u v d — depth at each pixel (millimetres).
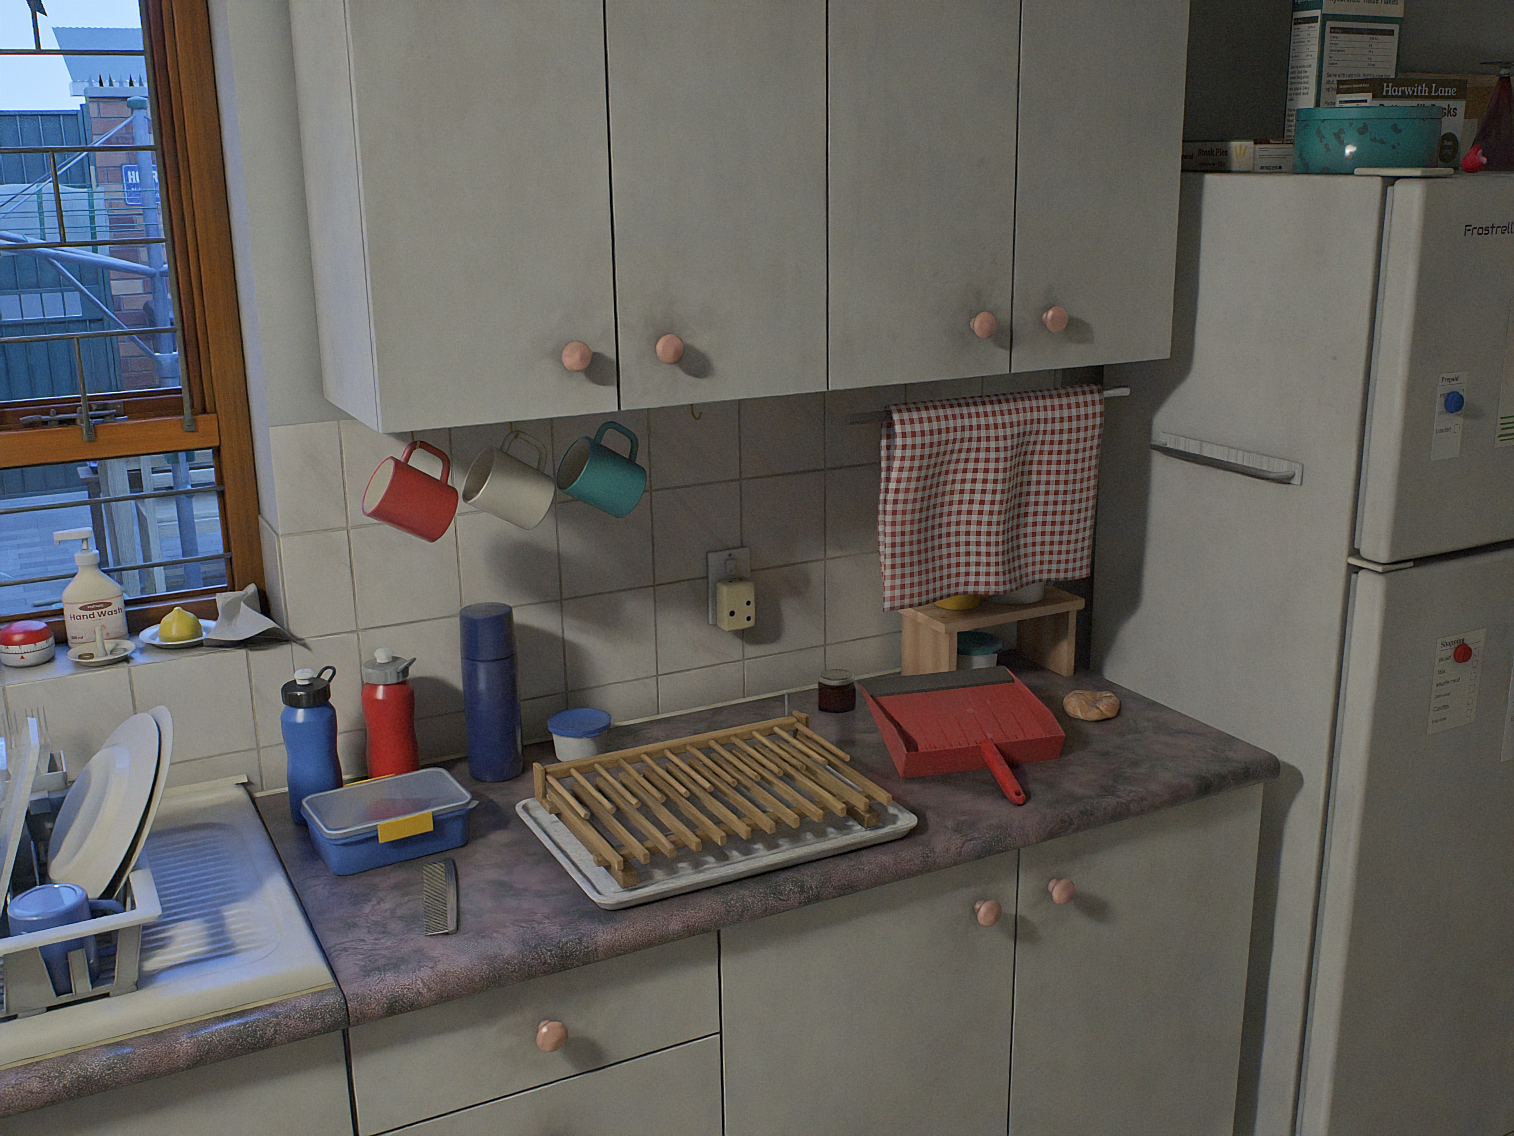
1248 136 2644
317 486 2033
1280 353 2159
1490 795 2286
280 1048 1585
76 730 1961
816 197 1923
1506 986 2432
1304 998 2299
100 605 2031
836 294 1970
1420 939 2290
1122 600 2548
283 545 2031
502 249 1750
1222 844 2198
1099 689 2457
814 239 1936
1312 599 2170
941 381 2464
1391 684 2113
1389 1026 2306
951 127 1991
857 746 2238
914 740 2184
